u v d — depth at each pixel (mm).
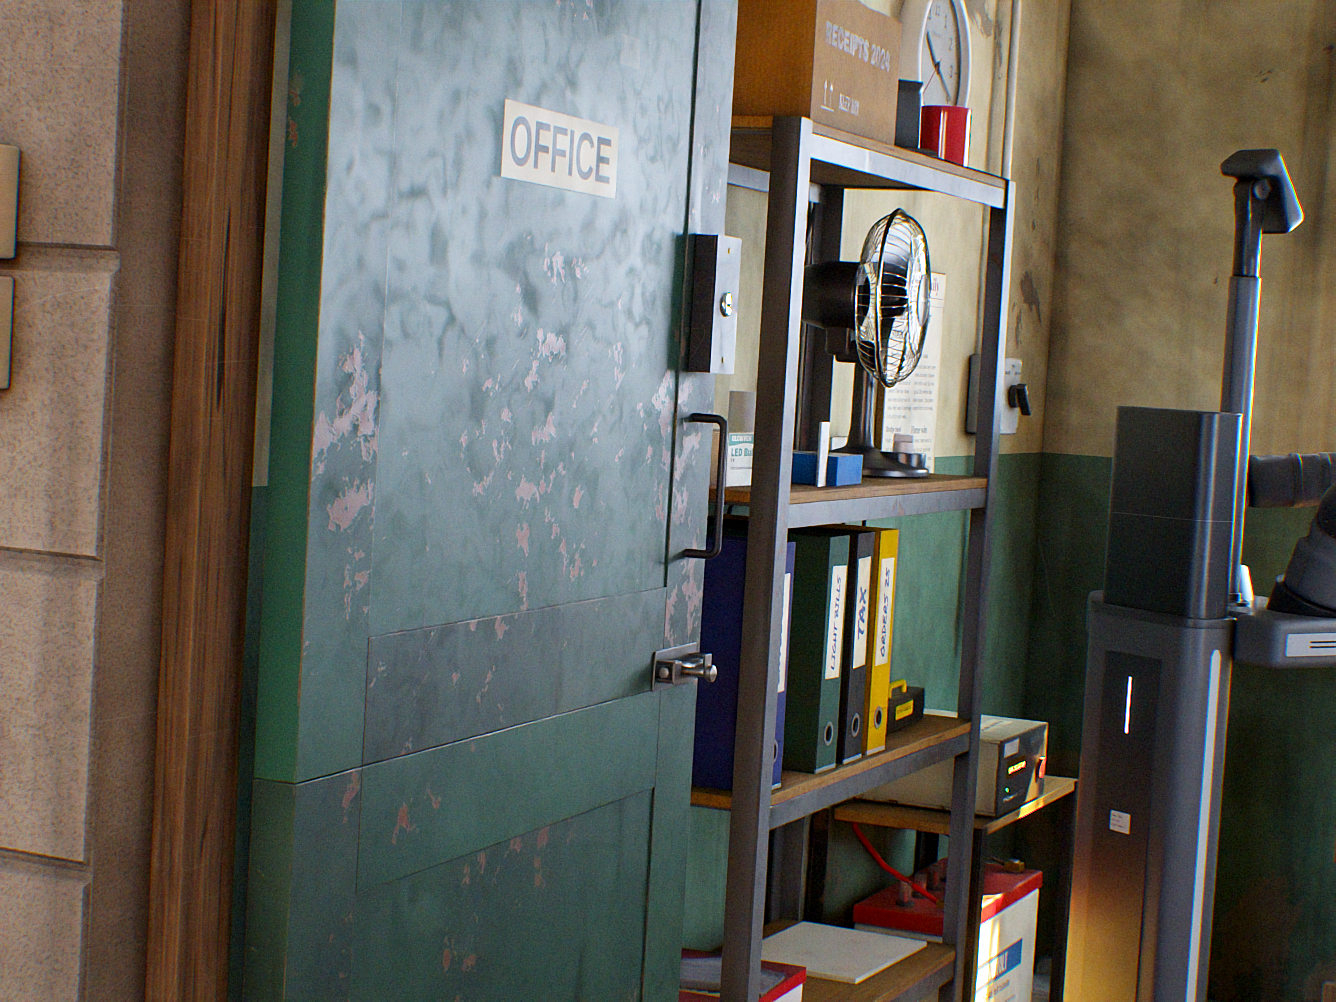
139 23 1881
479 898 2357
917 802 4227
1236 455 4025
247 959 2039
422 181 2145
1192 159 5197
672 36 2631
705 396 2790
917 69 4288
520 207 2326
